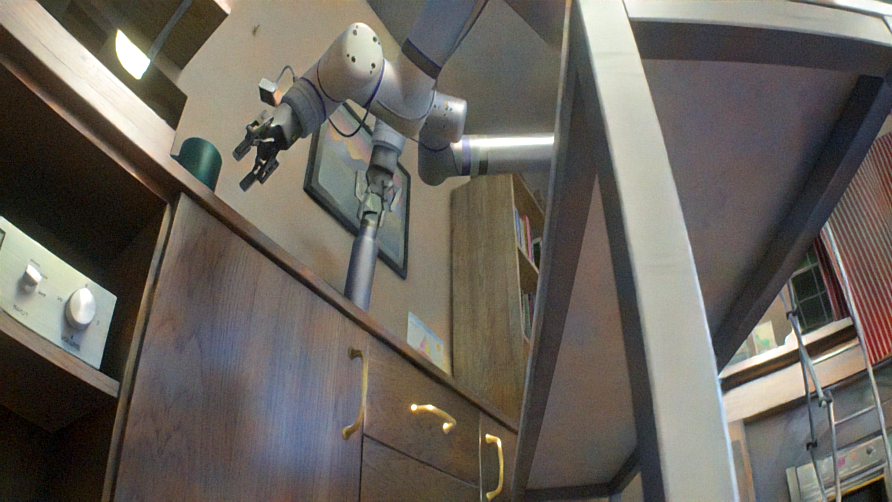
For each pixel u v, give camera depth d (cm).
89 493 53.8
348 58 97.0
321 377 88.0
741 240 53.0
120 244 80.8
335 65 99.9
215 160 81.6
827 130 40.3
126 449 54.0
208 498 62.5
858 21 30.1
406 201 214.5
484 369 204.2
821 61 31.2
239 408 71.2
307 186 161.4
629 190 24.2
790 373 199.6
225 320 73.0
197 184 72.5
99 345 59.0
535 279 241.4
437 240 233.1
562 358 73.7
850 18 30.3
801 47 30.6
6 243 49.5
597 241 53.0
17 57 50.4
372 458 94.1
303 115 106.5
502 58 253.2
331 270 164.8
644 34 31.1
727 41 31.0
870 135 36.0
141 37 116.5
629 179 24.5
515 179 246.9
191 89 129.1
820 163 42.3
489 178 242.8
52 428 72.7
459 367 211.9
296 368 83.4
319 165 170.1
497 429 141.6
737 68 36.3
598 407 89.4
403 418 105.7
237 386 71.9
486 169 151.5
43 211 73.4
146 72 115.9
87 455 58.4
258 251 82.3
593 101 28.6
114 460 53.7
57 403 61.7
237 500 66.5
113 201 72.4
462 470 120.4
